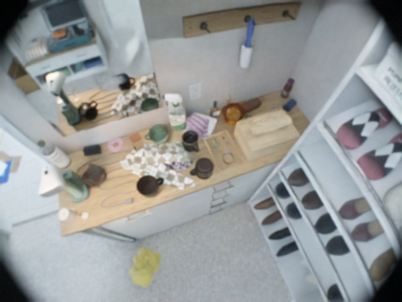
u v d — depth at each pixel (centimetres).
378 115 61.0
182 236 173.7
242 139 103.7
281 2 78.7
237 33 86.0
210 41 85.0
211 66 97.3
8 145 220.8
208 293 151.8
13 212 180.9
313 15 89.4
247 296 150.2
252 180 131.4
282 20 85.0
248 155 101.9
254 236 173.1
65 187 74.8
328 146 91.7
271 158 107.7
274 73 118.2
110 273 158.3
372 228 72.4
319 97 108.5
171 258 165.0
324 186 84.5
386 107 70.9
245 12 76.4
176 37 78.0
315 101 112.5
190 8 69.8
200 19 73.1
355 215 74.6
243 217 181.2
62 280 153.6
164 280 156.6
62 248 166.8
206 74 100.5
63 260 161.8
